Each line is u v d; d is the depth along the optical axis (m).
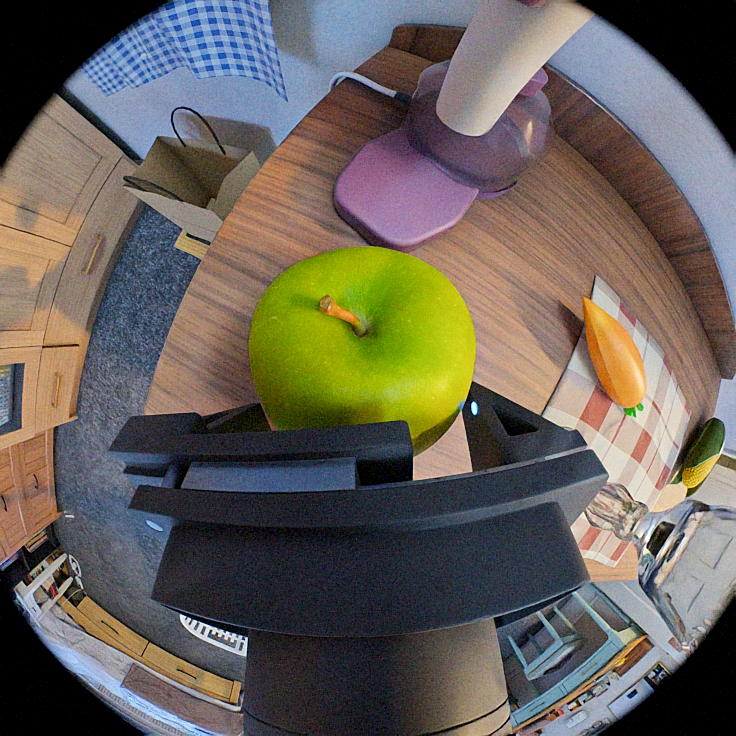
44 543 0.748
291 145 0.154
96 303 0.812
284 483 0.053
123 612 0.980
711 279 0.150
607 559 0.227
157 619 1.007
